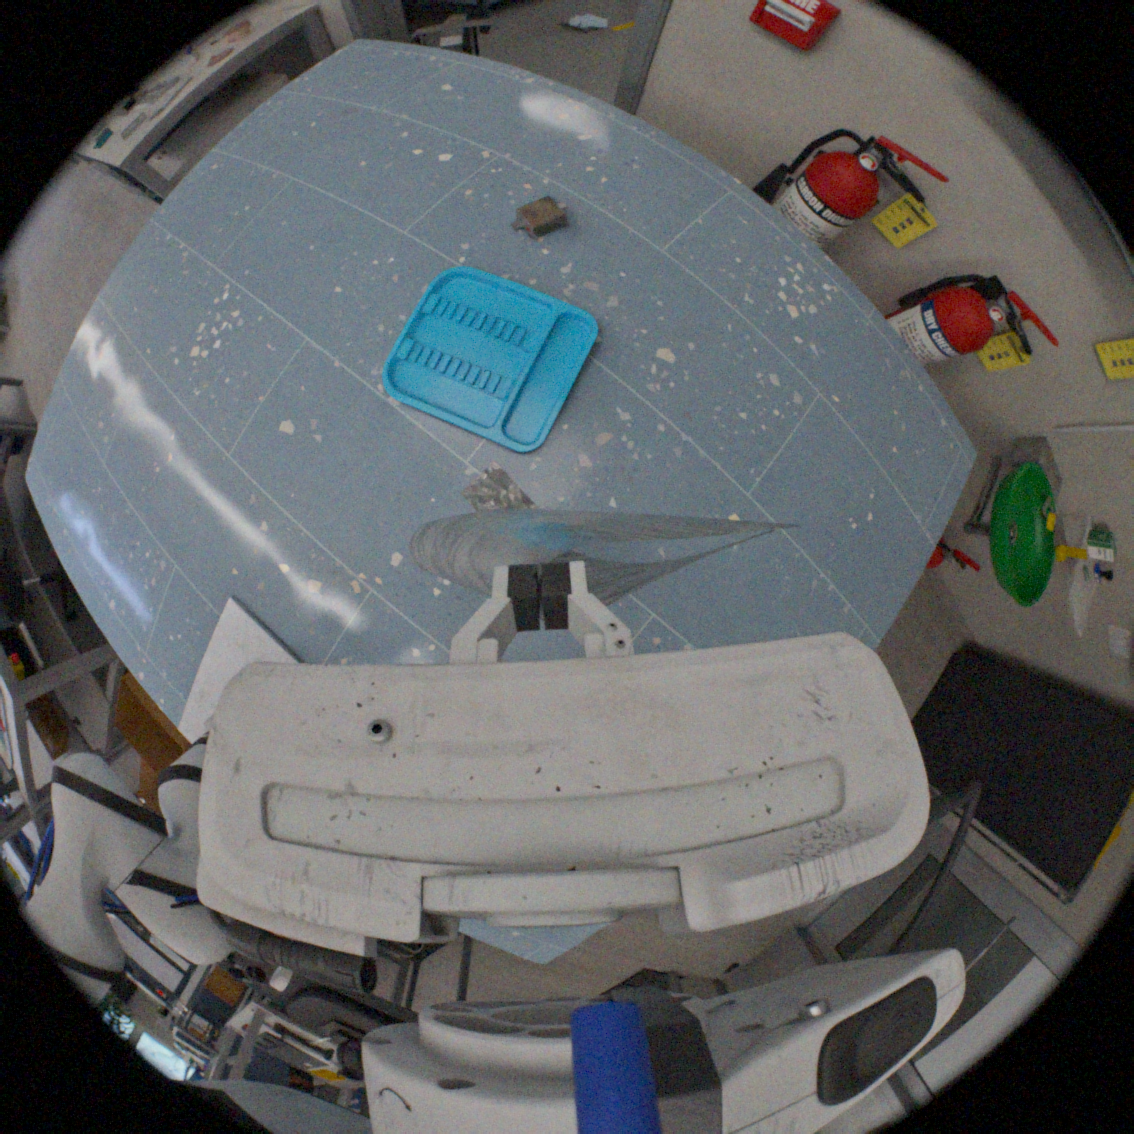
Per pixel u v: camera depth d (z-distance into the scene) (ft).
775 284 1.728
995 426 2.215
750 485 1.843
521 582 0.493
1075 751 2.261
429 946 4.499
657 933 5.543
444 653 1.846
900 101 0.742
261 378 1.628
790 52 0.869
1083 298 0.726
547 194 1.606
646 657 0.386
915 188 1.127
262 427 1.661
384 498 1.748
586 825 0.289
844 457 1.857
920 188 1.212
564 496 1.798
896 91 0.693
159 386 1.561
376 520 1.757
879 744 0.295
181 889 0.726
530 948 2.125
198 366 1.578
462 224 1.604
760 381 1.787
